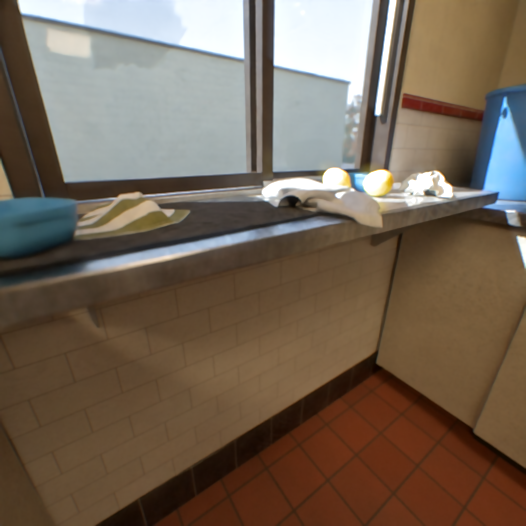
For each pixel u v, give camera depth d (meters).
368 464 0.982
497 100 0.891
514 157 0.880
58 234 0.278
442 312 1.010
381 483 0.925
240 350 0.801
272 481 0.931
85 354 0.554
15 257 0.262
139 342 0.613
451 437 1.075
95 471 0.653
